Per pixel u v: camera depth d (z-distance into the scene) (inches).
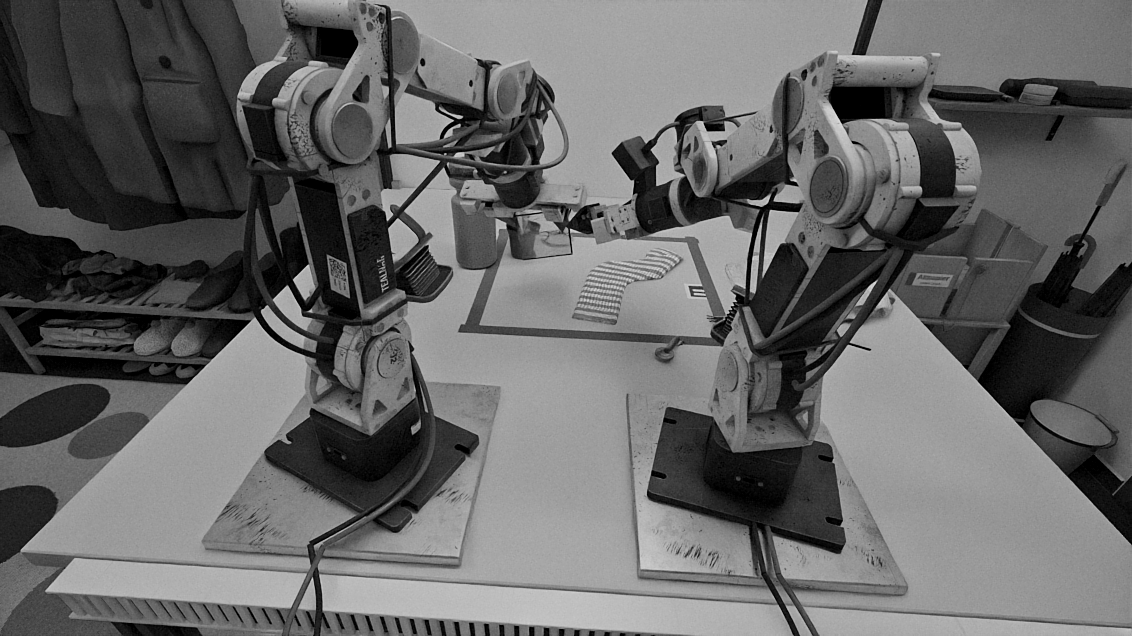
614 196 48.80
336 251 16.45
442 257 37.46
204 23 44.55
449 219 43.26
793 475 18.78
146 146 50.78
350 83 13.85
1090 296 65.25
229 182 53.69
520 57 42.74
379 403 19.67
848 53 41.43
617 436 23.38
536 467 21.75
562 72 43.21
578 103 44.47
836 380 27.24
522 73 21.01
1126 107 53.54
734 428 18.92
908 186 11.30
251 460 21.56
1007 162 63.12
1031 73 57.81
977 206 66.25
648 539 18.56
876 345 30.04
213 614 17.32
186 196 54.55
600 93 43.95
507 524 19.45
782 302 15.44
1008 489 21.62
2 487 57.79
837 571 17.78
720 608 17.22
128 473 20.81
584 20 41.08
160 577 17.46
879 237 11.86
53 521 18.93
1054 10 54.54
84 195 62.47
